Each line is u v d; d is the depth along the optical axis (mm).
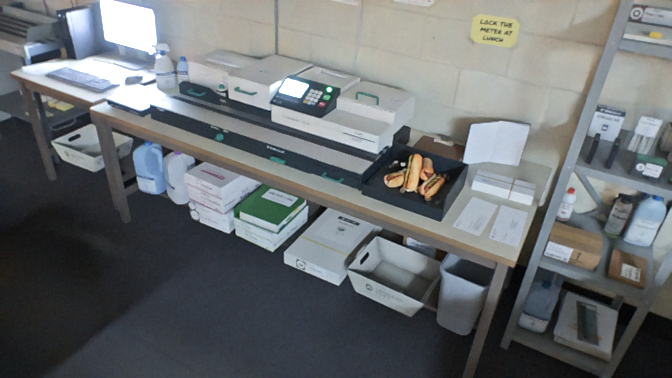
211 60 2527
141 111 2440
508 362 2247
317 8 2513
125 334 2258
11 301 2382
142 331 2277
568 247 1965
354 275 2199
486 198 2021
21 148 3584
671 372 2252
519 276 2650
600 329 2238
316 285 2589
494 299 1843
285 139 2141
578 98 2105
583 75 2054
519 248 1761
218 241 2841
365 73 2550
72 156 2987
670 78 1910
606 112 1902
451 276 1927
